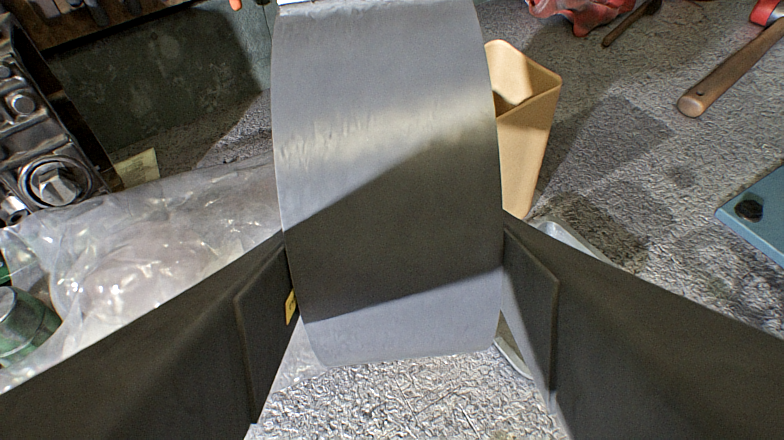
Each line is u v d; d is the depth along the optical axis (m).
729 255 0.411
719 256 0.411
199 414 0.056
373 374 0.373
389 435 0.341
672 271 0.406
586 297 0.058
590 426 0.057
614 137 0.523
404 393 0.360
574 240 0.404
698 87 0.531
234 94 0.636
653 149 0.505
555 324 0.068
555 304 0.067
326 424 0.351
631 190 0.470
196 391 0.056
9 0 0.432
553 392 0.071
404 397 0.358
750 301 0.381
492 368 0.366
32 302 0.388
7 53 0.350
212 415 0.060
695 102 0.518
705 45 0.624
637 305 0.053
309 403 0.362
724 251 0.414
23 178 0.395
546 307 0.070
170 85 0.582
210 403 0.059
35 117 0.377
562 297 0.065
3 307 0.369
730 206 0.430
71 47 0.503
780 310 0.373
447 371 0.368
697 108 0.519
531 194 0.435
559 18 0.706
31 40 0.462
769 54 0.598
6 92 0.358
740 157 0.485
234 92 0.634
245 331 0.071
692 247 0.420
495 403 0.349
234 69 0.613
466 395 0.355
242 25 0.581
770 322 0.367
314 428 0.350
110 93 0.550
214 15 0.556
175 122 0.616
